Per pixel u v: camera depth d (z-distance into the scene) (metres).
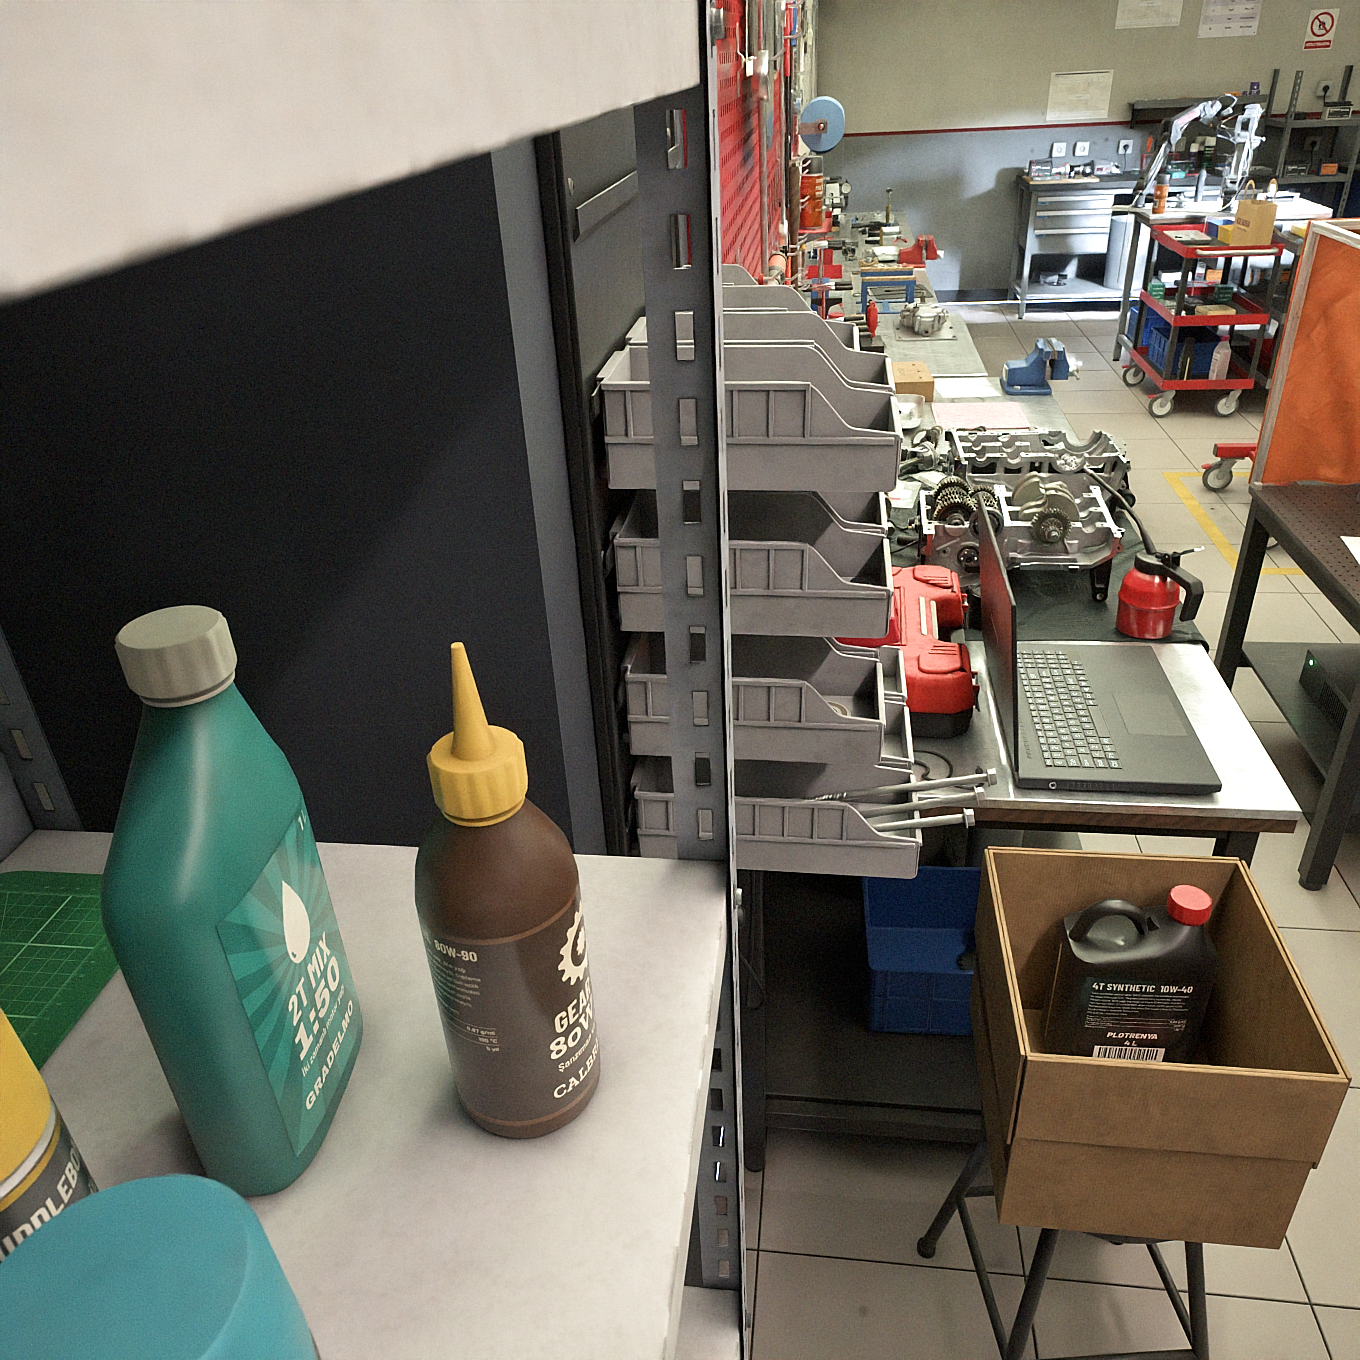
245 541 0.684
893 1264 1.861
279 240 0.586
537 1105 0.471
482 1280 0.430
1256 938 1.367
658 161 0.459
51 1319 0.221
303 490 0.661
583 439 0.714
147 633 0.402
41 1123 0.327
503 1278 0.431
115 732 0.778
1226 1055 1.457
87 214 0.077
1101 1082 1.179
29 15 0.071
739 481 0.748
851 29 7.687
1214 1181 1.244
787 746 0.854
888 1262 1.865
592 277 0.734
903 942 2.276
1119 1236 1.342
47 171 0.073
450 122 0.148
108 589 0.716
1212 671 1.765
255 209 0.099
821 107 3.500
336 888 0.640
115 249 0.080
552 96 0.201
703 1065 0.520
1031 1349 1.730
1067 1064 1.172
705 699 0.841
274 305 0.605
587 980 0.471
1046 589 2.049
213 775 0.405
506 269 0.581
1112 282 7.852
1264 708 3.304
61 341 0.632
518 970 0.431
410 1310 0.421
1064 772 1.507
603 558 0.785
